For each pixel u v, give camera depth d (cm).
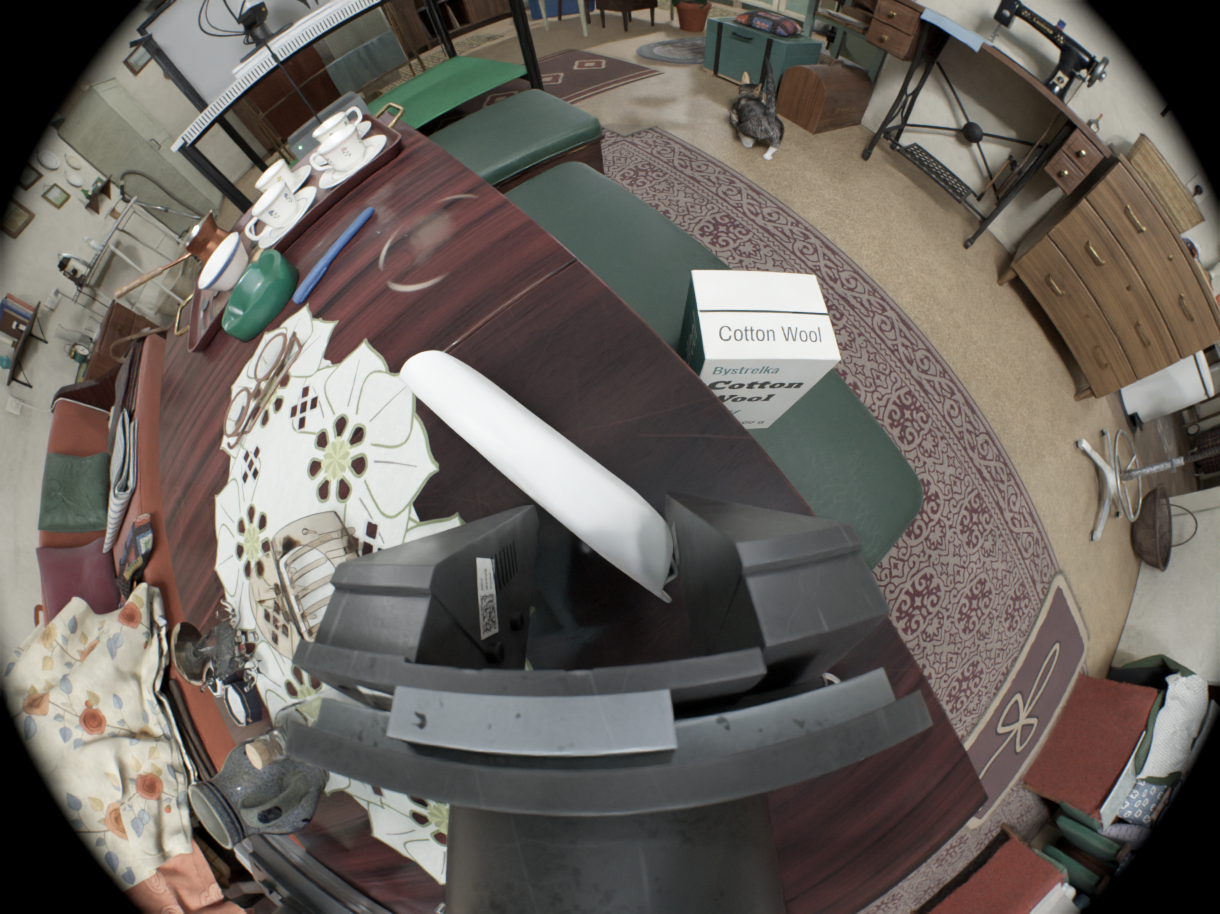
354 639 5.0
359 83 110.1
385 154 29.6
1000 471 71.9
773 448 37.8
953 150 81.3
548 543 20.3
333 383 24.1
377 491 21.8
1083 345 58.4
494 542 9.6
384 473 22.0
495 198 27.0
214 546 22.3
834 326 85.1
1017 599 62.7
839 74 81.4
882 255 90.4
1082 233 38.4
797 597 5.3
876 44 52.9
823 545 5.8
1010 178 53.5
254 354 26.5
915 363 81.2
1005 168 64.8
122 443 45.4
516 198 49.9
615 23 157.3
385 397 23.3
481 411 15.0
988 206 85.2
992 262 88.2
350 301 26.0
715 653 7.9
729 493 20.2
